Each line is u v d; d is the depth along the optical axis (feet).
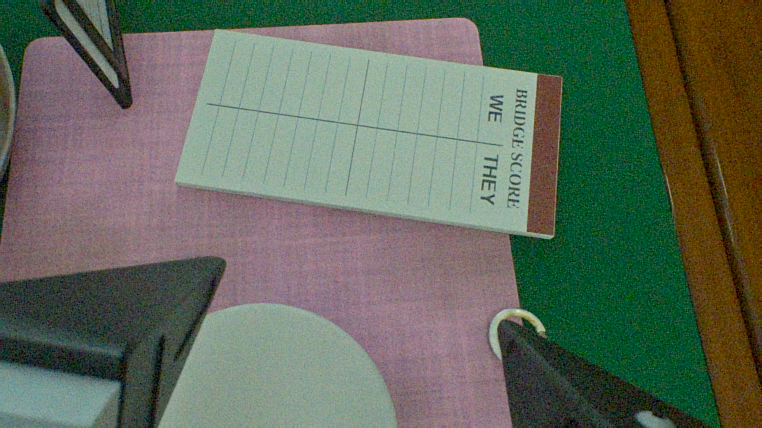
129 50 0.961
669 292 0.867
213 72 0.929
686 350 0.841
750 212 0.909
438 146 0.898
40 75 0.943
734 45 1.004
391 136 0.901
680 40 1.012
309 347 0.456
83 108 0.926
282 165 0.882
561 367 0.347
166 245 0.860
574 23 1.011
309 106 0.914
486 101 0.924
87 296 0.274
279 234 0.869
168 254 0.856
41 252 0.853
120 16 0.994
